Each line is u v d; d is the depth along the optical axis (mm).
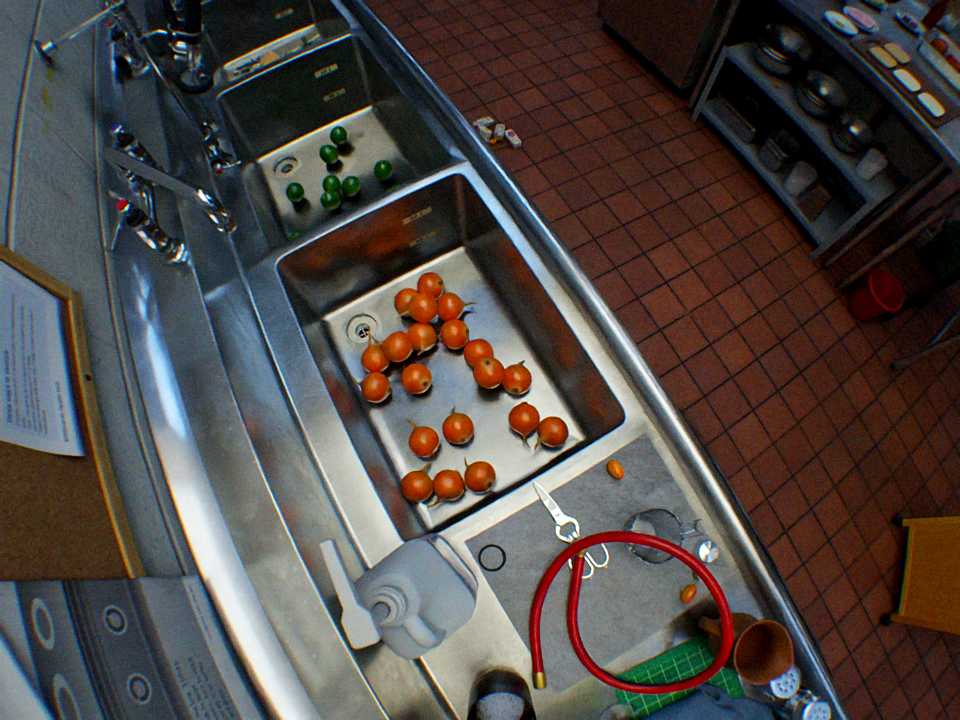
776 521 1595
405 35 2432
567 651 704
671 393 1757
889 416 1714
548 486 794
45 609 247
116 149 522
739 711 651
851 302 1844
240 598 500
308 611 508
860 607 1468
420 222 1099
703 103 2065
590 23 2476
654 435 820
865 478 1633
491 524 775
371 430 1110
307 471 737
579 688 685
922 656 1375
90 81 732
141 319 610
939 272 1891
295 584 518
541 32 2434
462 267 1266
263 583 517
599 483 792
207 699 355
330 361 1041
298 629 501
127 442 483
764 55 1607
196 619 418
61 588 273
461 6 2530
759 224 2008
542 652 704
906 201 1364
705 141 2166
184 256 661
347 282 1156
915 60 1236
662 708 665
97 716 235
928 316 1870
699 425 1717
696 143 2159
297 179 1376
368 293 1238
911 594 1343
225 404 588
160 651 339
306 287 1077
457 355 1191
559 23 2469
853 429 1700
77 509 339
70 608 271
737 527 720
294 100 1281
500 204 970
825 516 1592
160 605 376
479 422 1138
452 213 1135
